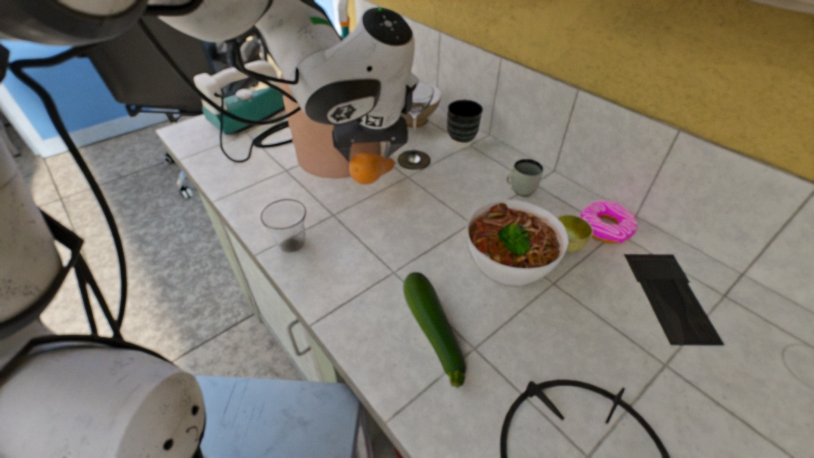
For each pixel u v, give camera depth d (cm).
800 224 67.0
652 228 85.6
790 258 70.1
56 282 28.5
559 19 82.9
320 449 63.5
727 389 62.1
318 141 90.8
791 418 59.2
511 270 67.5
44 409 29.1
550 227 76.7
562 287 75.1
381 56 55.8
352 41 55.4
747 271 76.2
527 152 102.7
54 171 232.5
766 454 56.0
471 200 91.9
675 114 74.5
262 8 39.8
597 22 77.7
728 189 72.5
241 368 150.7
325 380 103.5
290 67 57.5
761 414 59.6
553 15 83.5
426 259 79.9
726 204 73.8
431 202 91.4
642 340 67.7
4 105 220.3
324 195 93.2
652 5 69.9
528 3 86.4
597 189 92.3
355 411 67.4
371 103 60.5
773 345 67.1
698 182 75.6
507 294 74.1
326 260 79.8
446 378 63.2
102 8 22.1
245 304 170.0
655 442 56.6
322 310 71.8
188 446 32.6
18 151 242.9
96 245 193.3
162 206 212.1
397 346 67.0
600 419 59.0
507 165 100.8
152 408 30.4
